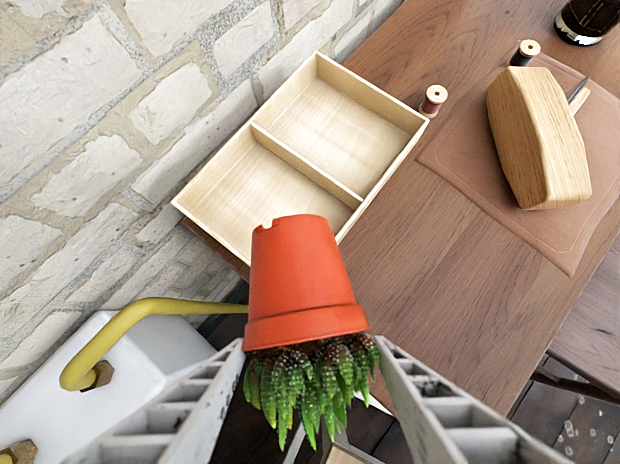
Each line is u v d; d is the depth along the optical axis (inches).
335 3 16.46
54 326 15.66
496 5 19.96
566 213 16.07
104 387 16.14
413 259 15.49
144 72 10.66
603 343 24.86
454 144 17.21
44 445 15.44
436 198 16.37
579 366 24.40
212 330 41.48
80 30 8.39
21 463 14.56
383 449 38.44
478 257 15.49
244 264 15.47
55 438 15.52
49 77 8.52
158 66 10.93
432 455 2.82
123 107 10.80
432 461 2.82
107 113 10.50
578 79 18.34
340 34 19.04
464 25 19.53
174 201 12.38
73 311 16.20
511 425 2.83
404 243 15.71
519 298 14.93
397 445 38.55
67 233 12.48
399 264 15.42
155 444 2.64
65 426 15.66
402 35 19.35
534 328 14.55
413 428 3.33
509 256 15.49
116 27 9.06
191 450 2.84
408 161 16.97
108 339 13.81
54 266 13.08
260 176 14.28
